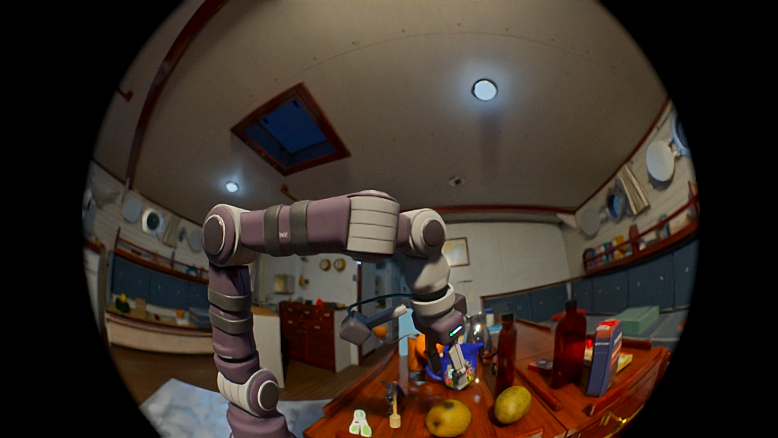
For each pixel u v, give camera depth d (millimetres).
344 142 1264
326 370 1906
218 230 120
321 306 2179
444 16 432
